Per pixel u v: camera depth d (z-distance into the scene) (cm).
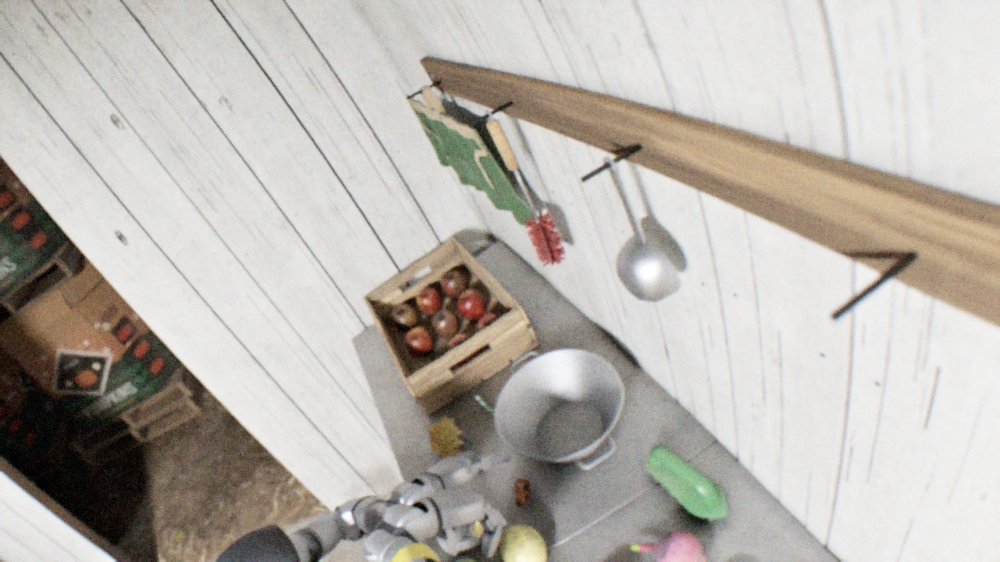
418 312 146.9
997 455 17.7
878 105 19.9
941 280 18.0
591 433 82.3
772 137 30.1
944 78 15.3
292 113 145.0
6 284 309.1
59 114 146.2
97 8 135.8
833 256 28.3
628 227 64.2
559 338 105.9
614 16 42.3
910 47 16.4
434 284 148.6
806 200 27.4
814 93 24.2
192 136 147.5
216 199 153.6
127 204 155.0
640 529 62.8
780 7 23.6
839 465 35.6
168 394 349.7
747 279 41.5
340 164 149.9
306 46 138.9
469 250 157.9
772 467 49.2
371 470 191.0
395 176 150.7
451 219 154.5
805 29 22.6
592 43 48.8
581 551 67.1
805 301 33.6
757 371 45.8
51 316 312.5
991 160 14.3
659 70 40.5
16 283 308.9
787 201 29.5
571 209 82.0
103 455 360.8
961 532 21.5
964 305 16.9
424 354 129.3
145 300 165.7
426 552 54.8
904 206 19.2
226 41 138.6
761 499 52.0
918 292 21.4
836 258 28.1
